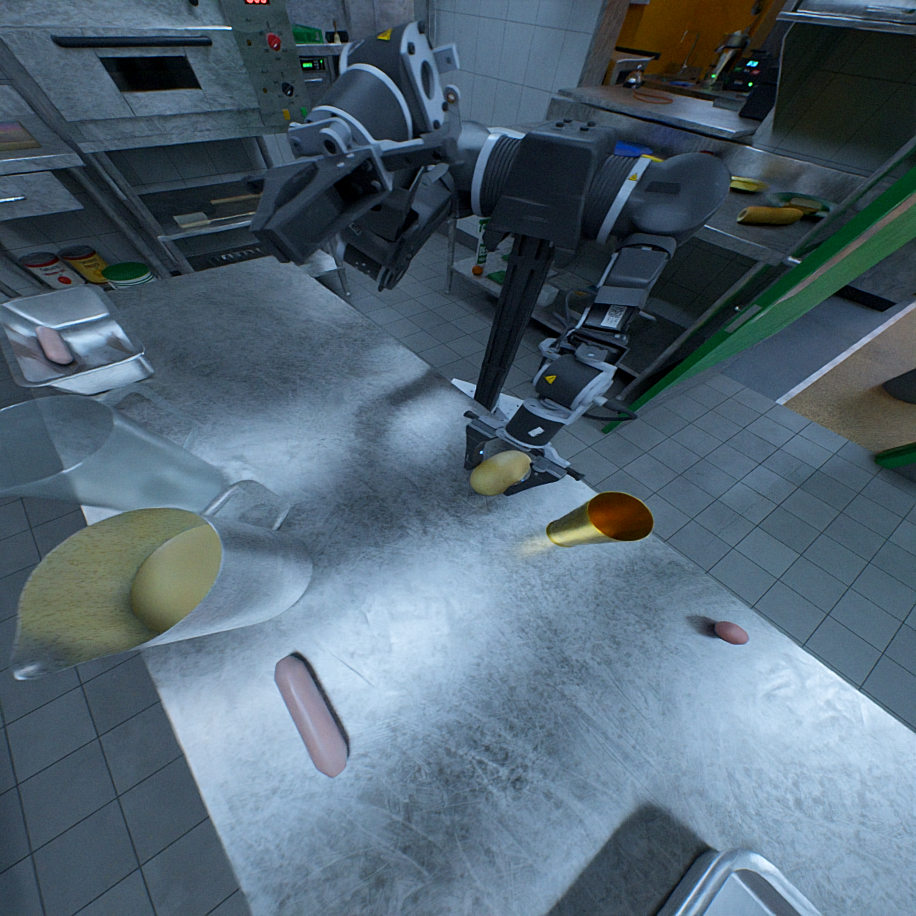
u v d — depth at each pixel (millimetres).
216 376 568
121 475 455
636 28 2302
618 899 266
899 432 1720
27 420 1515
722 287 1593
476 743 315
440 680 341
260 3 1046
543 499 464
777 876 251
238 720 317
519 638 366
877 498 1487
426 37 212
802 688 352
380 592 386
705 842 285
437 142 180
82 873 791
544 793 298
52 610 227
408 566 404
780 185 1231
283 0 1064
